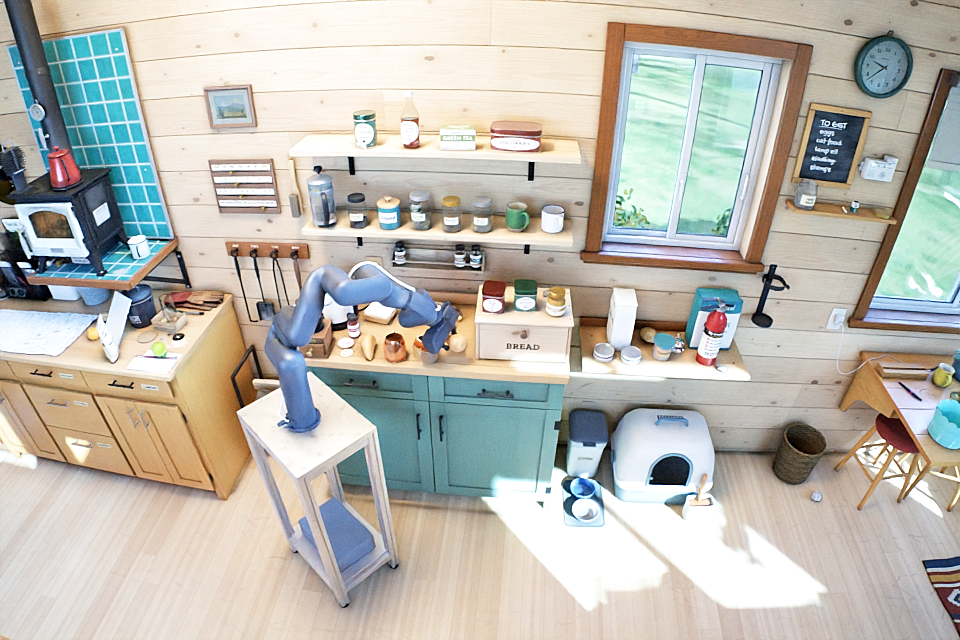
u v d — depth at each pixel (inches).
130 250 94.55
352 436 72.74
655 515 103.02
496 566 94.74
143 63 79.90
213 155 88.50
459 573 93.56
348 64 78.40
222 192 91.63
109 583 87.11
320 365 87.16
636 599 88.56
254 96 82.18
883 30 66.14
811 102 73.78
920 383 89.07
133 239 91.77
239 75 80.37
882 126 73.89
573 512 102.22
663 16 70.17
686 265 89.98
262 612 85.71
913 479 105.56
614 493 107.78
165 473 101.02
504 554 96.78
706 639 81.51
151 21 75.90
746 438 113.34
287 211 93.40
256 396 117.71
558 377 83.70
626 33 71.53
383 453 99.20
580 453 106.71
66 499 101.49
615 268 93.53
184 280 102.69
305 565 93.89
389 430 95.50
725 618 84.33
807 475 106.08
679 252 91.74
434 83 79.05
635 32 71.30
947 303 93.65
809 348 98.58
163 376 84.30
